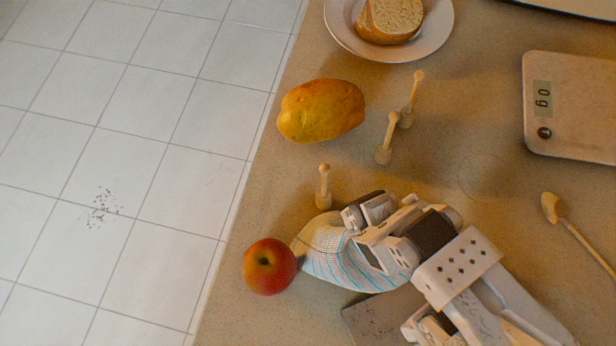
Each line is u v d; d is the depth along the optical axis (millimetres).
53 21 1891
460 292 280
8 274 1429
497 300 283
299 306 500
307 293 506
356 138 589
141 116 1673
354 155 579
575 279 505
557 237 526
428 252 294
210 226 1483
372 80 628
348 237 452
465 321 276
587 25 663
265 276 459
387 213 371
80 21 1886
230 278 515
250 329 491
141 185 1552
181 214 1503
